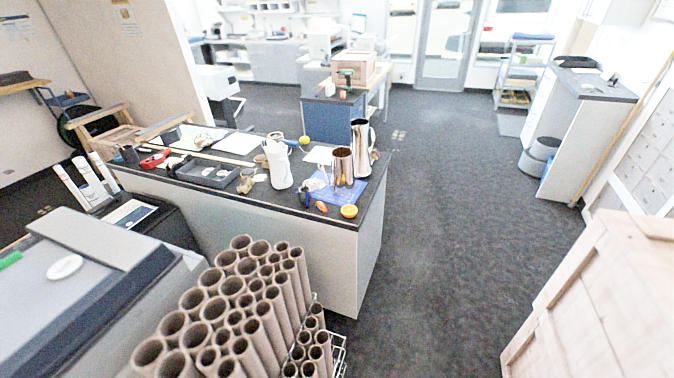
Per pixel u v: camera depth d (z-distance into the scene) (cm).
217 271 94.6
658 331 60.9
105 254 81.6
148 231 149.5
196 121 312.2
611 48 244.5
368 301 183.5
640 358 66.3
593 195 228.9
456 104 466.7
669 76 172.9
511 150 334.9
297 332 106.5
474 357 153.3
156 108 325.8
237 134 192.6
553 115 281.3
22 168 312.2
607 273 81.5
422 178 295.5
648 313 64.0
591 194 232.0
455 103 470.7
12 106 295.8
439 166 313.1
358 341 163.1
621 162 203.5
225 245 173.5
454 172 302.0
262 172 152.7
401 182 291.3
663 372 58.3
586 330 86.4
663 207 158.7
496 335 162.3
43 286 75.1
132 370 79.8
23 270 79.9
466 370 148.4
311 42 368.6
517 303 177.6
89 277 76.9
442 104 469.5
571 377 89.5
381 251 217.4
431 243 221.7
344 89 276.1
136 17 260.9
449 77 516.2
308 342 101.3
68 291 73.5
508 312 173.1
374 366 152.0
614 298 77.3
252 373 77.5
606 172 217.7
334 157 123.5
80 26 296.0
